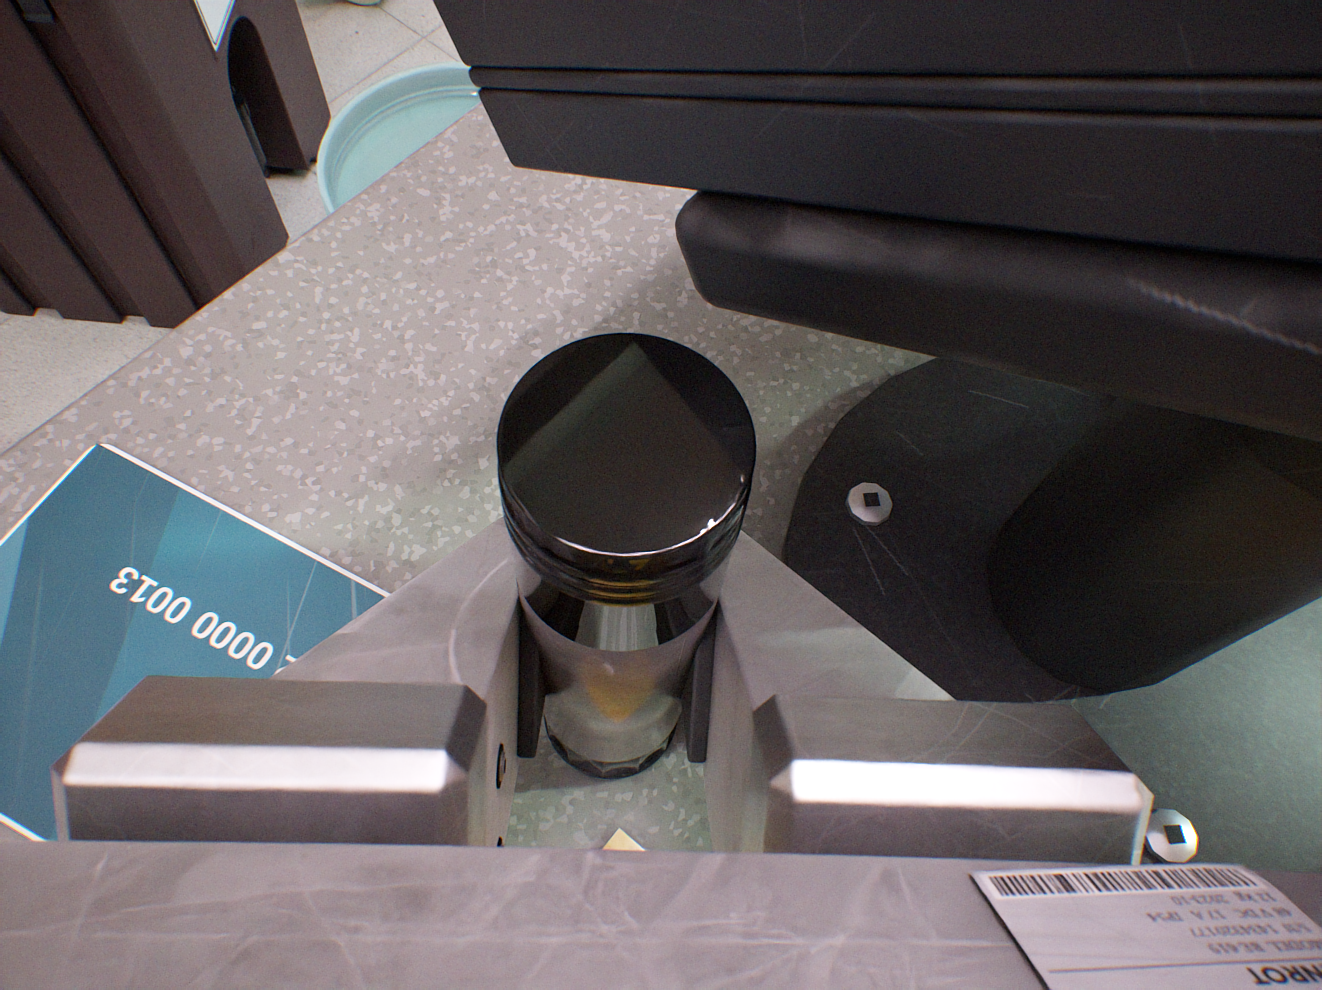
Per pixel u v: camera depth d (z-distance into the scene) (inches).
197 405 6.89
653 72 3.27
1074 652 5.79
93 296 49.42
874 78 2.70
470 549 4.56
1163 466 4.46
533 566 3.17
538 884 1.99
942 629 6.24
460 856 2.07
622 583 2.98
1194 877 2.13
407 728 2.48
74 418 6.78
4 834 5.61
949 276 2.85
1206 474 4.25
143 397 6.89
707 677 4.19
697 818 5.87
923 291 2.95
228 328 7.18
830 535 6.48
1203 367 2.49
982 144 2.60
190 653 6.08
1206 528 4.41
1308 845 5.79
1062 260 2.64
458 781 2.39
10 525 6.42
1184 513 4.45
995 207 2.71
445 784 2.36
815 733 2.57
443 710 2.58
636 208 7.92
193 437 6.77
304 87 54.11
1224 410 2.55
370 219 7.70
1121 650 5.51
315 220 55.29
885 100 2.71
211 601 6.24
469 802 2.46
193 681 2.66
